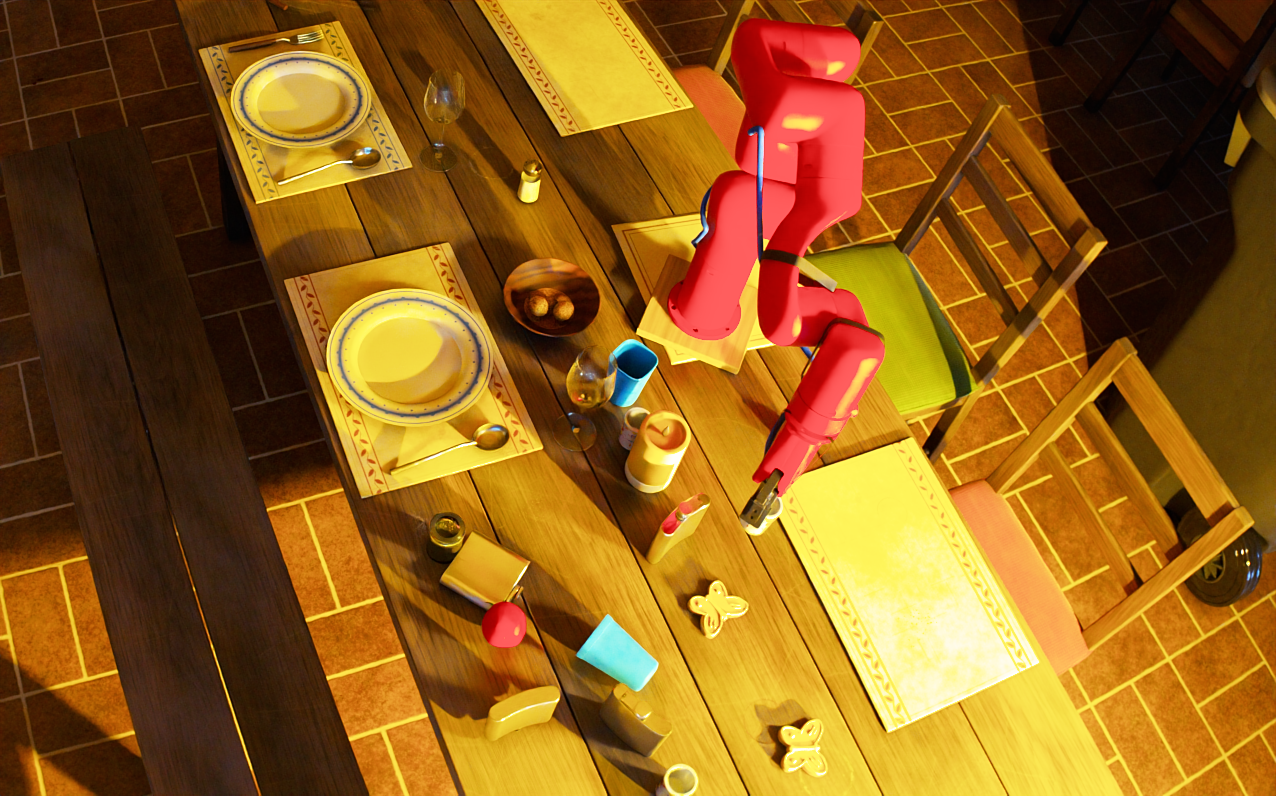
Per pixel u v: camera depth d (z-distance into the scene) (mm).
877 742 1563
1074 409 1953
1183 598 2510
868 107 3500
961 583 1715
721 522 1778
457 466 1815
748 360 1967
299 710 1875
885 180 3312
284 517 2584
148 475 2128
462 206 2148
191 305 2366
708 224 1828
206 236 3059
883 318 2402
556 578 1712
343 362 1899
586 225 2133
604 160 2235
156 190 2547
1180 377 2458
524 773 1530
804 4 3792
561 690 1606
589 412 1891
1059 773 1527
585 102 2322
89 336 2307
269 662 1924
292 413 2749
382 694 2347
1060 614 1990
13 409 2711
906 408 2277
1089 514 1946
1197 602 2503
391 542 1736
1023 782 1521
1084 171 3395
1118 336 3001
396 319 1969
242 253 3030
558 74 2368
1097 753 1544
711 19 3708
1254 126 2078
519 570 1689
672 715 1586
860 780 1528
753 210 1754
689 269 1937
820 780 1528
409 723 2311
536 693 1495
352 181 2170
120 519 2070
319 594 2476
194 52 2364
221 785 1790
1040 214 3268
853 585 1711
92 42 3497
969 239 2326
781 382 1943
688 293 1947
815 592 1709
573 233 2120
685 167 2236
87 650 2366
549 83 2350
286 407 2758
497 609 1611
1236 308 2253
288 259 2052
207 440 2179
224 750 1826
